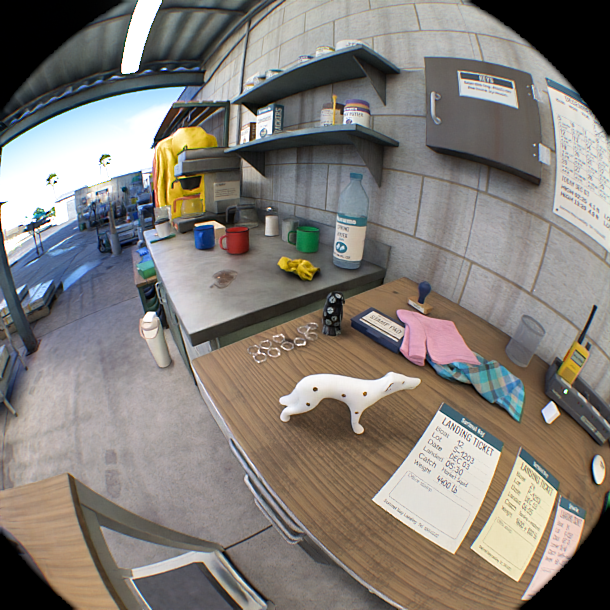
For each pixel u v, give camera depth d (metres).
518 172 0.282
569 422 0.210
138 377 1.402
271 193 1.165
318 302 0.643
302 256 0.818
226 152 0.994
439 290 0.649
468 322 0.521
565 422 0.215
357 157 0.697
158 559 0.500
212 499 0.838
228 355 0.398
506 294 0.466
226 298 0.557
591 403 0.185
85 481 0.688
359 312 0.531
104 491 0.694
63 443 0.810
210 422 1.205
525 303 0.419
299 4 0.334
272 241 0.965
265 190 1.197
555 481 0.130
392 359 0.405
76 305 2.145
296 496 0.213
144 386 1.347
